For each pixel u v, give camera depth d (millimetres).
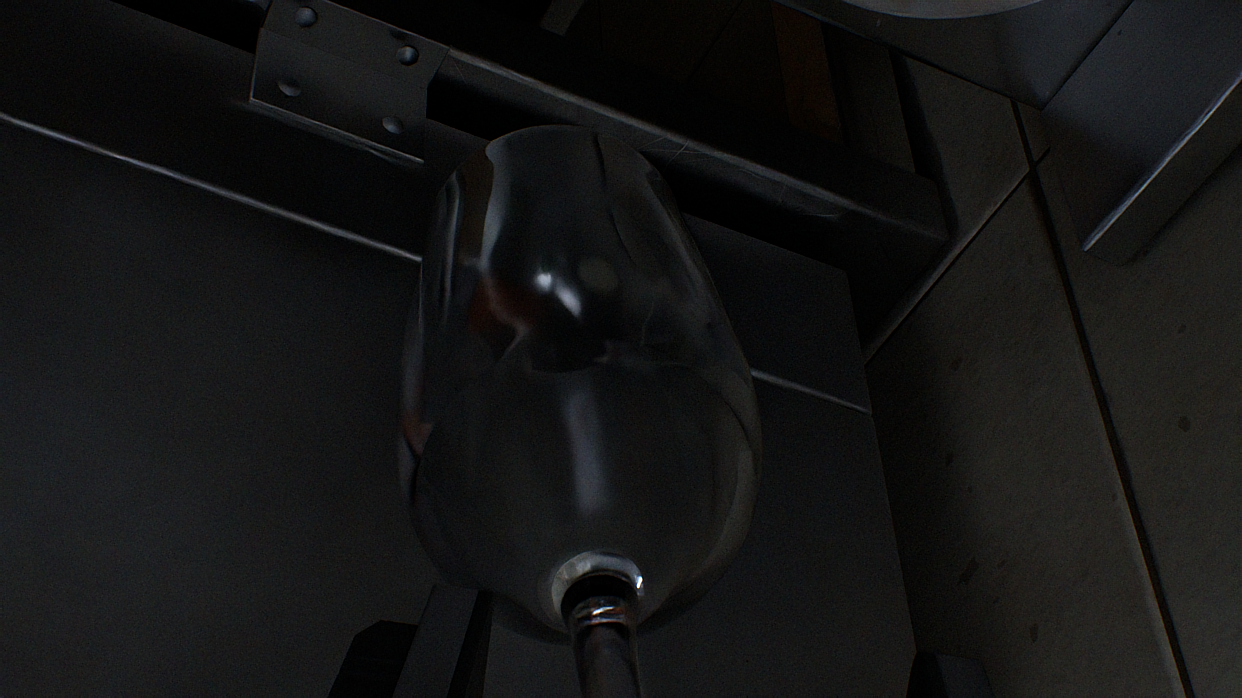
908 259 756
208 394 553
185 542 516
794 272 724
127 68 627
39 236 563
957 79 798
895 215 743
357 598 530
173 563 510
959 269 751
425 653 202
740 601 597
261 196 617
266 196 618
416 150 664
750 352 680
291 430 558
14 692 465
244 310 581
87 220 576
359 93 670
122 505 514
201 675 491
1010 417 689
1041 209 716
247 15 668
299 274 602
